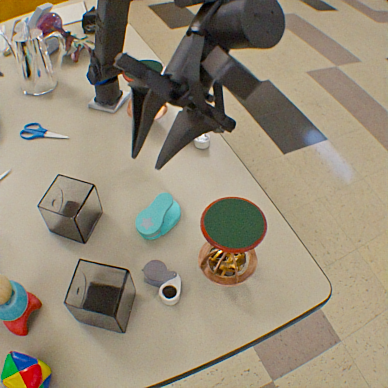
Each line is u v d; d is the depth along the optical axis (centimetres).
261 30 34.3
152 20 284.1
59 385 45.3
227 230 47.9
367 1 359.9
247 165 177.0
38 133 79.8
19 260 59.1
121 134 80.3
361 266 140.9
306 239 150.1
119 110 85.9
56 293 55.6
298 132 193.7
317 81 228.2
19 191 69.4
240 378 112.5
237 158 76.0
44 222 64.7
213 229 48.0
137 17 289.2
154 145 78.1
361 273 138.7
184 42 39.2
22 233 62.9
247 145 186.0
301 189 167.8
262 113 203.3
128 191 69.9
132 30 114.8
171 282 55.8
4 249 60.3
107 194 69.4
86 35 108.6
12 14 265.3
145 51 104.7
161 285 57.4
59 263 59.3
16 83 95.6
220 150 77.4
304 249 62.1
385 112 210.7
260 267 59.9
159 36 263.6
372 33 293.2
